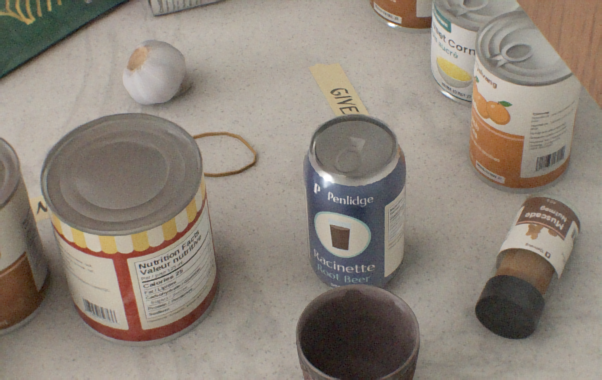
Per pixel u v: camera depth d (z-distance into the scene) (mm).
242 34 1118
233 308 928
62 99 1074
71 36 1125
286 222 979
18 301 907
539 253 896
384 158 854
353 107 1055
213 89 1075
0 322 910
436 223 973
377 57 1093
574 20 394
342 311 861
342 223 866
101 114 1061
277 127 1044
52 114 1063
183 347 908
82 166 863
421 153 1020
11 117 1062
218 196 998
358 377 874
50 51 1113
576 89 935
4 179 863
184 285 882
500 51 933
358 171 847
